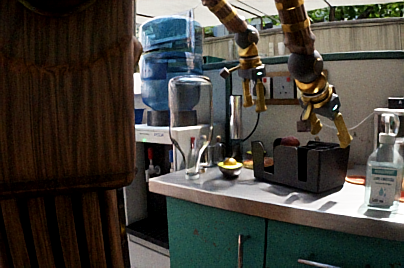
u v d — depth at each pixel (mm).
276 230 665
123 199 1398
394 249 501
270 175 797
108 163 346
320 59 539
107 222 404
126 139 353
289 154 730
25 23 296
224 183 807
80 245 397
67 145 323
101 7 333
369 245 534
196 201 764
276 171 776
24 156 302
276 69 1147
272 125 1183
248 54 829
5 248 343
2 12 282
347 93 988
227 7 762
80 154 330
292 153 721
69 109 320
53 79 309
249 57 837
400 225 469
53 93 310
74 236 372
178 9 4282
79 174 333
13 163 297
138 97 1652
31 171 307
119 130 348
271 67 1159
